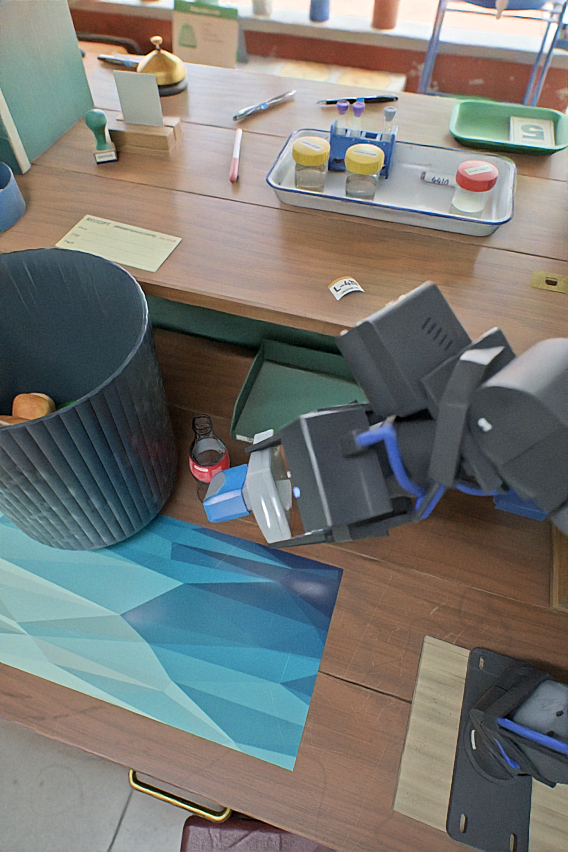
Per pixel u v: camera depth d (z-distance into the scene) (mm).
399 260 644
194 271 632
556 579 678
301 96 896
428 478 310
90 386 761
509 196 670
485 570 695
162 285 622
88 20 2540
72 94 818
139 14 2442
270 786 560
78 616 660
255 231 678
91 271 602
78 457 509
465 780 547
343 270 633
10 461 482
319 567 697
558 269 634
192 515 741
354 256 648
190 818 787
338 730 590
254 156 784
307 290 612
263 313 607
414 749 572
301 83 925
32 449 473
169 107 873
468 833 522
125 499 612
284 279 624
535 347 284
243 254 651
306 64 2353
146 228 681
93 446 512
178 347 927
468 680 602
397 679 620
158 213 700
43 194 726
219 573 692
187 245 661
